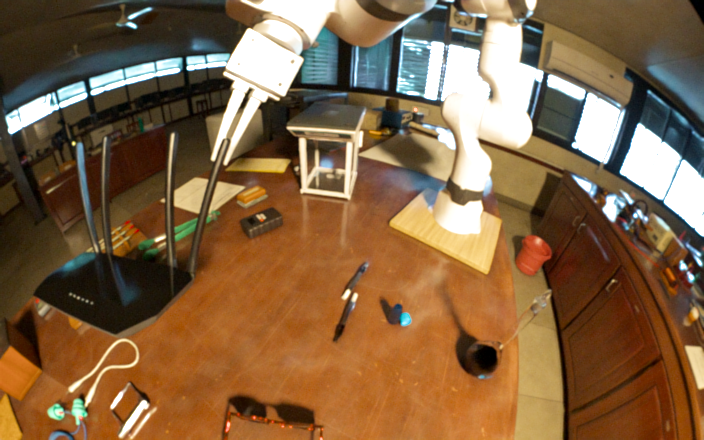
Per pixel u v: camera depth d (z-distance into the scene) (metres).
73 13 1.016
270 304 0.474
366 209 0.773
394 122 1.713
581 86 1.465
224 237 0.634
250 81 0.246
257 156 1.131
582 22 0.921
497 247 0.645
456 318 0.455
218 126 2.164
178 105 6.386
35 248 1.574
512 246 2.047
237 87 0.240
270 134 2.409
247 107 0.260
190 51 5.554
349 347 0.408
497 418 0.278
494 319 0.446
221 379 0.338
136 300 0.201
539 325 1.316
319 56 3.389
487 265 0.558
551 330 1.265
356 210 0.766
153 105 5.149
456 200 0.624
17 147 2.082
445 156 1.261
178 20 3.223
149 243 0.577
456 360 0.379
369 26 0.233
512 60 0.375
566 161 2.045
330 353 0.397
